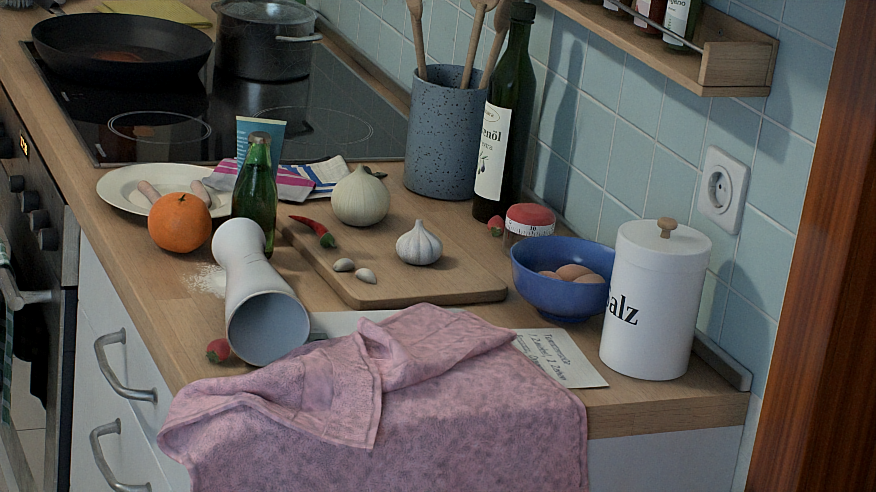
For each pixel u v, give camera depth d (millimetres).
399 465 1700
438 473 1717
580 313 1940
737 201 1852
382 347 1777
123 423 2087
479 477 1743
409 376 1717
